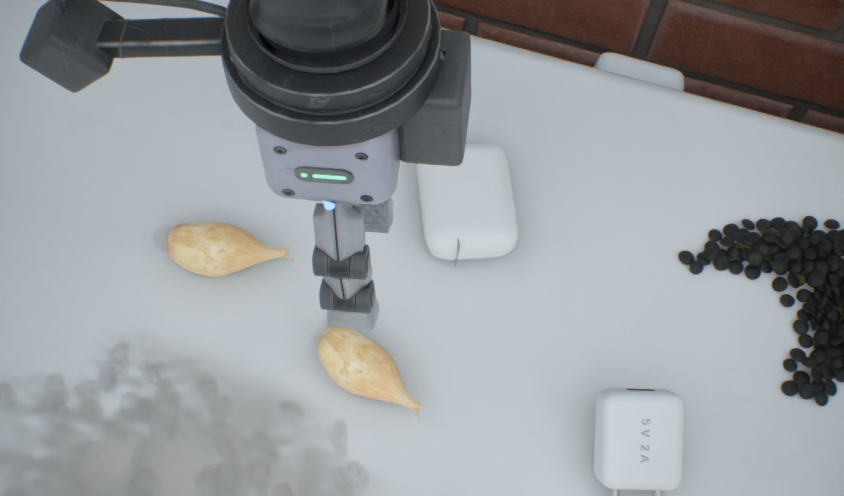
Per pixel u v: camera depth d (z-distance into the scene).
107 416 0.669
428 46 0.472
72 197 0.718
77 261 0.703
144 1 0.473
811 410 0.700
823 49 0.932
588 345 0.705
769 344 0.713
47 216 0.712
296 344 0.693
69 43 0.484
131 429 0.668
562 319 0.710
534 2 0.965
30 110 0.738
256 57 0.457
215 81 0.754
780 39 0.934
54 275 0.698
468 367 0.695
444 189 0.709
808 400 0.702
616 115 0.765
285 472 0.663
